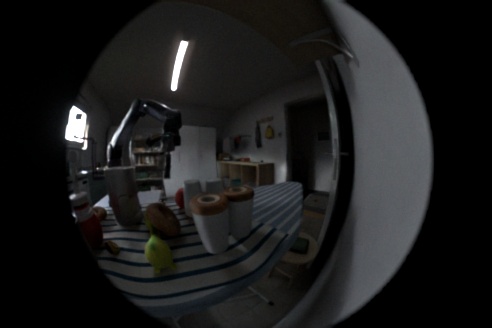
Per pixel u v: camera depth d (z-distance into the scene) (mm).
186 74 1237
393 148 52
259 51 954
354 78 161
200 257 117
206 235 120
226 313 198
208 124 3176
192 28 443
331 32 90
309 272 519
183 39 540
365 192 180
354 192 381
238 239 173
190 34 520
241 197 162
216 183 249
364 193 189
